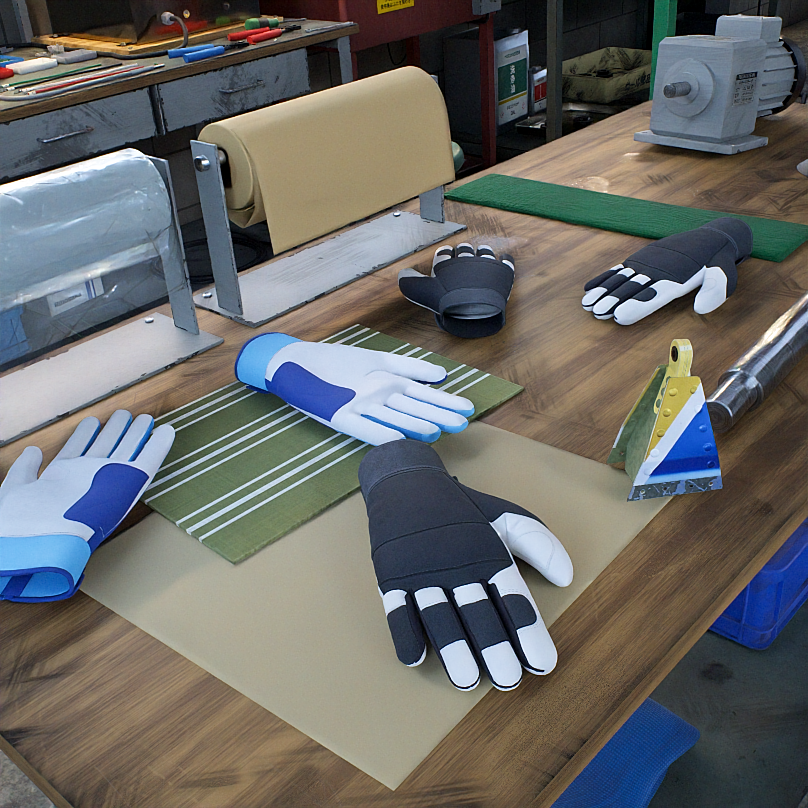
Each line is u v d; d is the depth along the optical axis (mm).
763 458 815
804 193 1362
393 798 552
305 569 731
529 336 1039
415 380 930
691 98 1486
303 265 1247
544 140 3866
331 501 799
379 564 687
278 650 660
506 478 815
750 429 854
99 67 2439
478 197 1420
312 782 565
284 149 1066
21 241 880
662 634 648
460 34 3981
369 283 1193
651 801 1241
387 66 3995
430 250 1273
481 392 936
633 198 1378
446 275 1096
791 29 6493
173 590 721
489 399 924
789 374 932
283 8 3132
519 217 1357
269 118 1075
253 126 1057
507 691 615
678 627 653
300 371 916
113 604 712
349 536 762
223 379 1003
